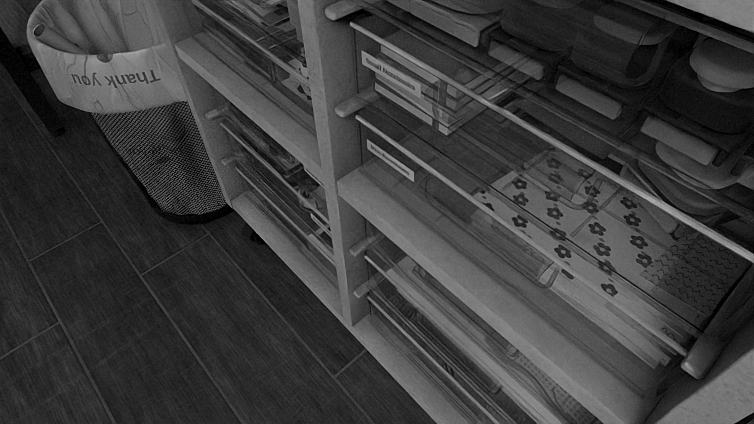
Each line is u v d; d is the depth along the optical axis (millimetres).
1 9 1210
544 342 393
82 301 929
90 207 1081
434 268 448
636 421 353
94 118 834
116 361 851
